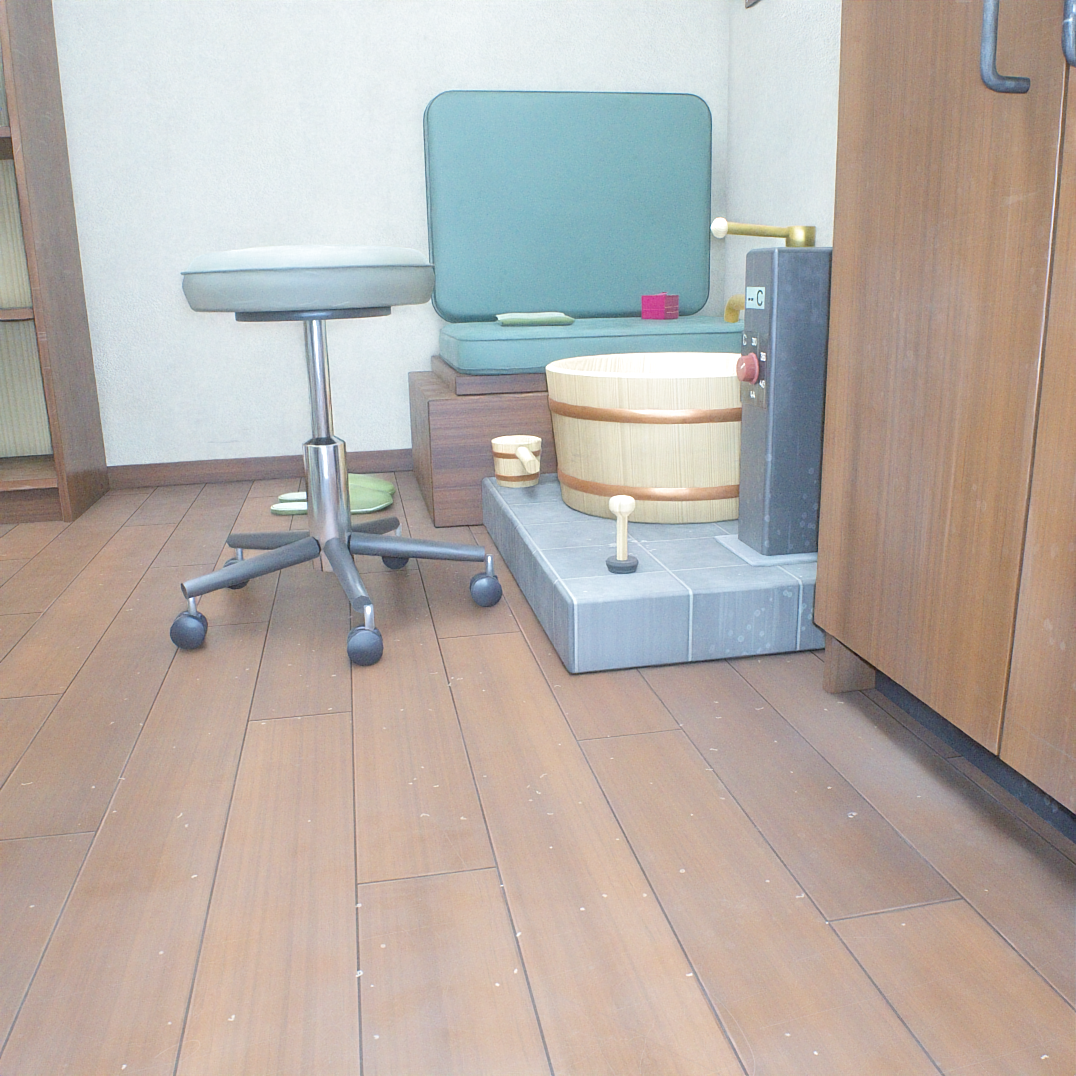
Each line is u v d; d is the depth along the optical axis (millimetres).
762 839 859
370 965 710
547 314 2124
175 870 831
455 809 922
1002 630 794
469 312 2405
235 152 2294
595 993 677
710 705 1132
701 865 824
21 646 1365
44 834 887
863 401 991
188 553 1827
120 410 2395
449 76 2340
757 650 1266
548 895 789
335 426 2506
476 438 1935
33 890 802
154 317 2355
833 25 1919
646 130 2368
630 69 2414
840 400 1039
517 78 2370
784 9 2122
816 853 835
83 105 2205
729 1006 660
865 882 792
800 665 1240
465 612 1469
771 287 1254
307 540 1435
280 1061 620
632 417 1501
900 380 920
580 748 1037
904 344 908
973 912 748
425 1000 673
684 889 792
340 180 2355
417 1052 626
